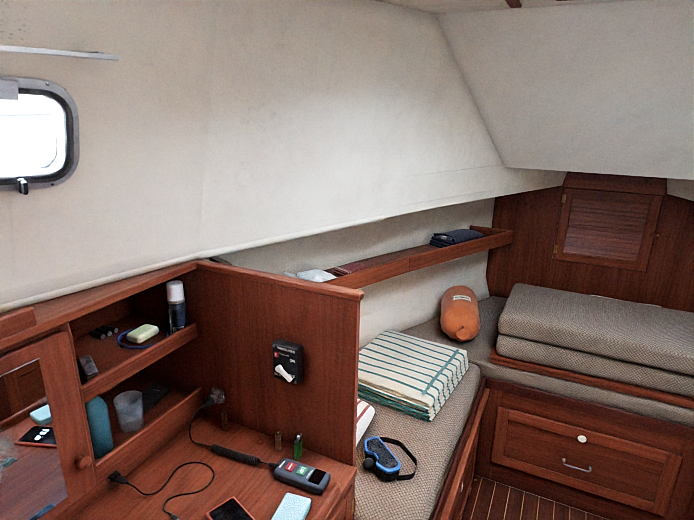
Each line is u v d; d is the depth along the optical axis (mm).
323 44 1239
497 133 1907
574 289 2643
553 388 1977
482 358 2114
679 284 2413
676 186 2252
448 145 1786
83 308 953
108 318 1343
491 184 2098
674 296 2437
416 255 2077
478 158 1952
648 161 1798
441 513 1432
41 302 968
